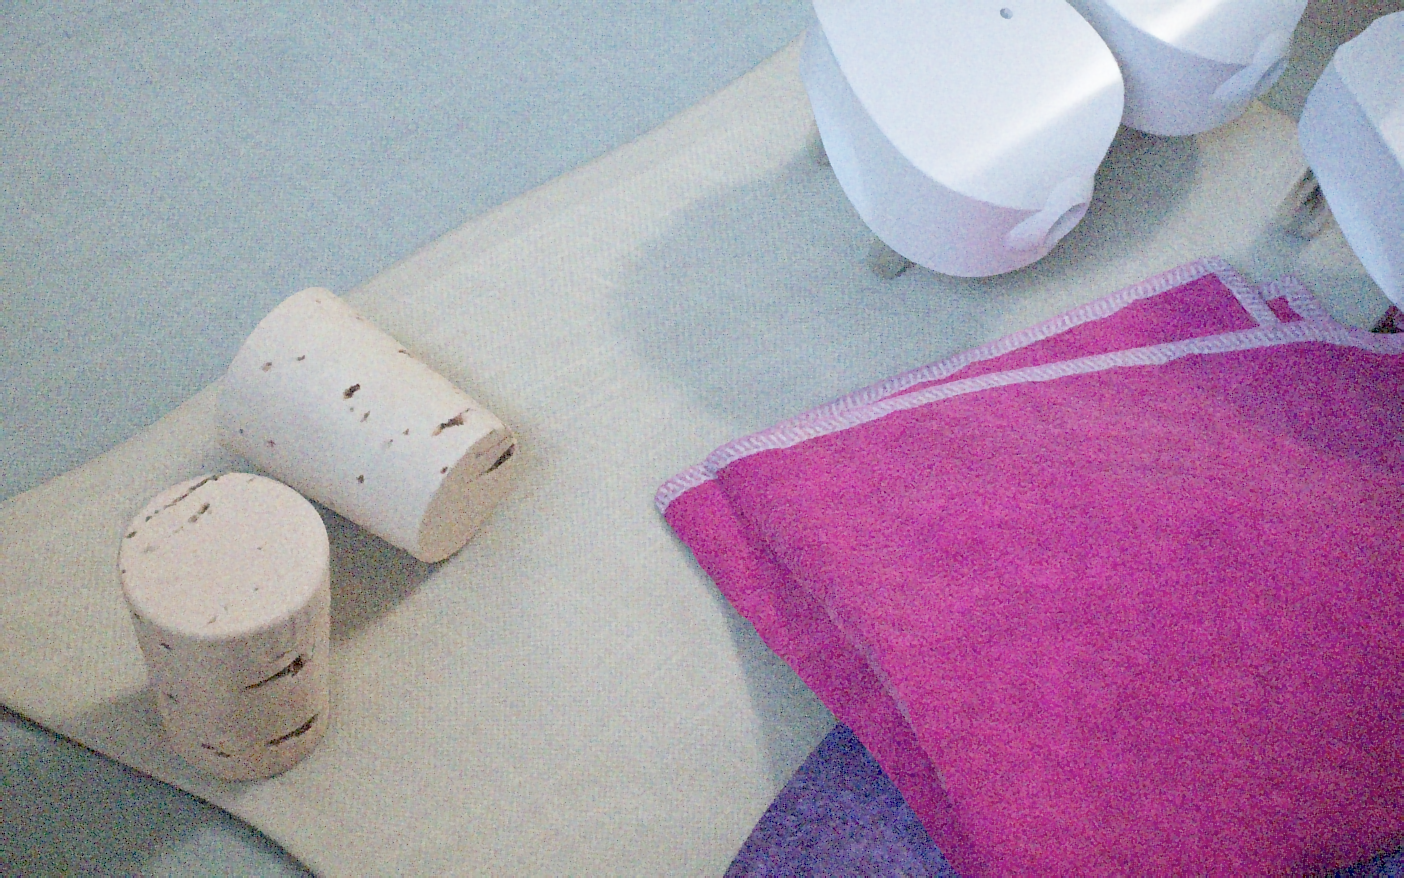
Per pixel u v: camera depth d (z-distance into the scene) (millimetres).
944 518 525
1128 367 560
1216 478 526
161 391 574
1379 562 511
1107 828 474
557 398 570
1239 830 473
